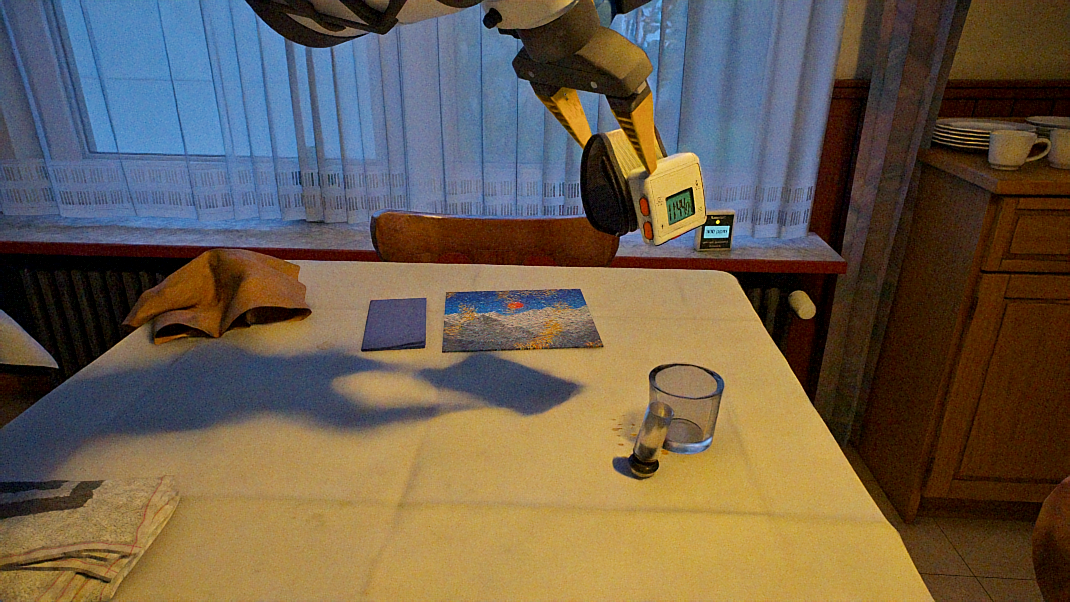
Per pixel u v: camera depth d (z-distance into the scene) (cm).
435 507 62.3
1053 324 148.9
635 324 99.0
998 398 156.1
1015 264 144.2
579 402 79.2
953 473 164.7
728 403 79.2
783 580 55.0
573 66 52.3
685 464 68.7
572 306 103.9
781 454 70.4
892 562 57.0
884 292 181.6
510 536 59.1
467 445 71.3
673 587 54.2
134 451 70.0
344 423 74.8
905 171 166.3
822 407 192.4
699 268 171.7
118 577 53.7
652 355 90.1
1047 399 155.6
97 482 61.7
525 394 80.7
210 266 102.5
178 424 74.5
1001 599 151.5
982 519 174.5
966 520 174.2
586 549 57.8
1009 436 159.6
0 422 210.7
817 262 169.8
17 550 53.5
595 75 51.2
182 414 76.3
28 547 53.7
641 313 102.6
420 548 57.8
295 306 97.0
